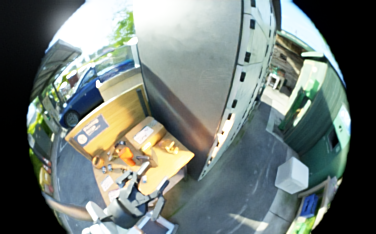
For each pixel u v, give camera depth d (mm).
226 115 334
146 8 200
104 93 663
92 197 879
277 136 1774
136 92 614
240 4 74
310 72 800
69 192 671
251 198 1050
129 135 611
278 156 1450
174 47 288
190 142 641
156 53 372
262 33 182
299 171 796
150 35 316
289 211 647
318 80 510
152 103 754
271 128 1936
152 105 780
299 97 1321
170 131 801
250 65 236
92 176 1145
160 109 698
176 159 605
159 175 534
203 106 373
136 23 305
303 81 1245
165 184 192
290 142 1506
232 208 998
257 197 1040
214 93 302
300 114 1201
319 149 648
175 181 998
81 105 1852
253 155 1527
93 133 481
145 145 583
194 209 1032
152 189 475
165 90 503
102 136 552
